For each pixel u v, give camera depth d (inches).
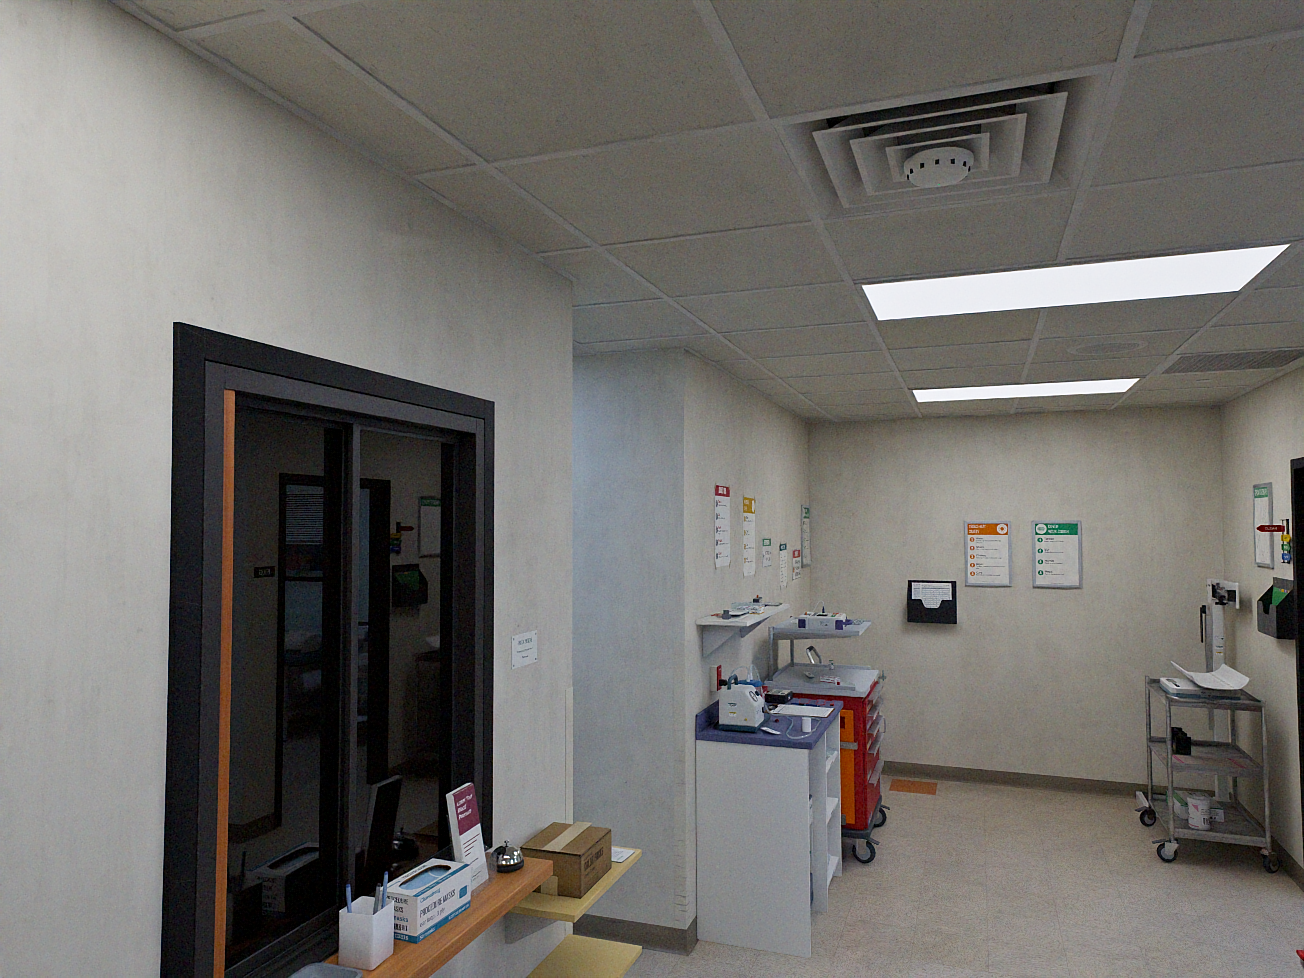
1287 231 96.24
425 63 60.35
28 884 48.04
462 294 88.61
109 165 52.92
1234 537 223.96
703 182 81.09
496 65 60.57
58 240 49.94
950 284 114.92
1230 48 58.88
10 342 47.41
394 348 78.13
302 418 71.34
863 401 225.93
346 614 74.73
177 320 57.10
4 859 46.90
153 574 55.19
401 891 72.16
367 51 58.88
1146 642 239.26
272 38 57.42
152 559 55.14
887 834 210.79
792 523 245.68
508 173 78.97
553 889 93.44
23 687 47.81
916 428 260.53
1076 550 245.02
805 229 94.07
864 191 85.40
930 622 254.80
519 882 82.78
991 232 95.46
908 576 260.08
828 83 63.14
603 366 160.82
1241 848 203.56
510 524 97.06
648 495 157.20
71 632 50.28
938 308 127.64
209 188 59.66
